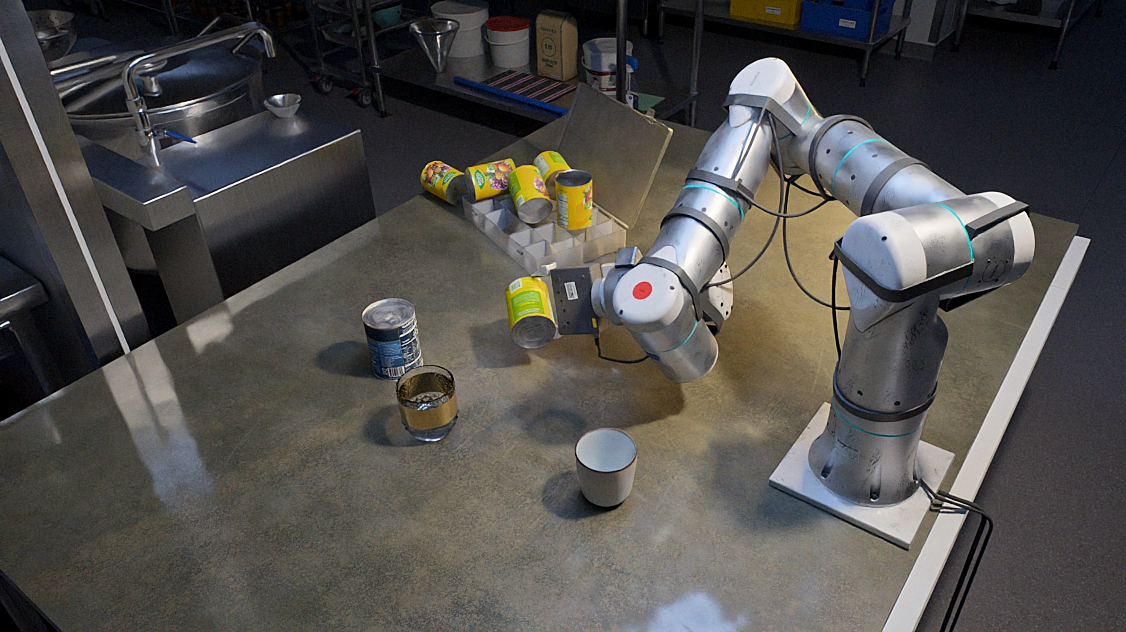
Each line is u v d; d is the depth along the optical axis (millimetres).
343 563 1140
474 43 4344
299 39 5543
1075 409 2500
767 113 1252
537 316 1395
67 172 1393
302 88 4808
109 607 1092
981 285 1022
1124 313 2884
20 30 1271
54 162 1372
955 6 4962
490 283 1694
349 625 1062
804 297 1630
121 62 2059
